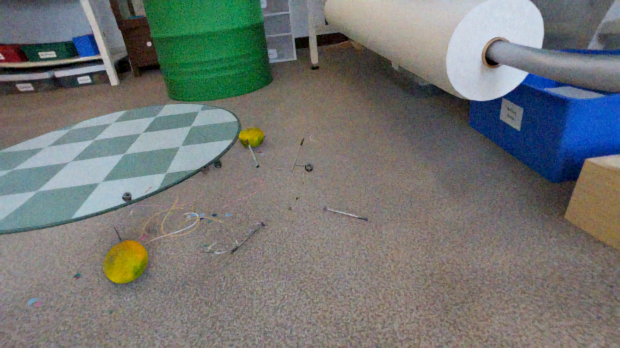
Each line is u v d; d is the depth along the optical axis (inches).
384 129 44.48
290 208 30.44
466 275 22.04
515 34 20.31
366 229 27.18
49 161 47.07
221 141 46.48
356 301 21.25
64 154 48.80
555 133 28.21
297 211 30.02
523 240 24.15
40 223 32.94
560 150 28.21
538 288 20.47
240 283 23.62
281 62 92.07
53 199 37.03
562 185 29.41
